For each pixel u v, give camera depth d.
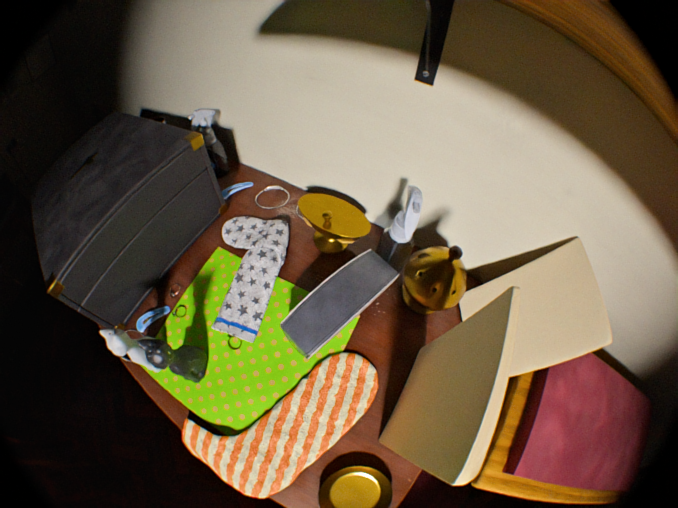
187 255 0.396
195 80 0.378
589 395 0.209
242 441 0.254
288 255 0.405
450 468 0.108
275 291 0.371
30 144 0.691
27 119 0.562
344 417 0.281
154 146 0.291
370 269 0.324
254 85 0.336
